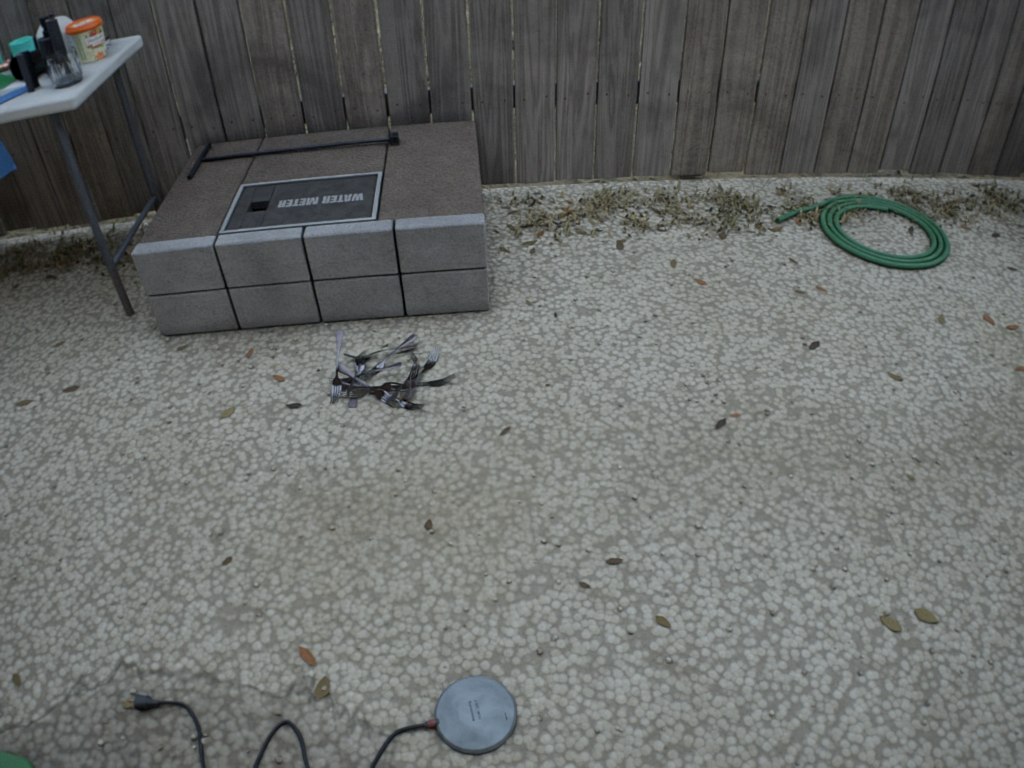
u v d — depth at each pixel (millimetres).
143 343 2071
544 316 2115
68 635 1364
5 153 1727
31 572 1475
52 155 2372
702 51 2365
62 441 1777
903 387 1866
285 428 1802
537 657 1345
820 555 1491
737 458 1700
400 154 2274
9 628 1367
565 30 2287
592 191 2672
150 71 2226
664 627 1384
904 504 1580
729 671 1310
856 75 2443
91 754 1181
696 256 2339
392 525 1579
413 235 1941
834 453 1702
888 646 1325
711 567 1482
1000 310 2119
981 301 2154
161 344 2065
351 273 2005
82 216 2556
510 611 1420
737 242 2401
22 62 1660
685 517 1579
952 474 1638
